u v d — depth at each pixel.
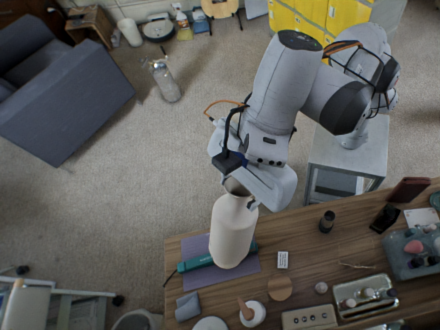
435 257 0.795
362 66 0.553
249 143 0.387
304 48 0.356
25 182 2.068
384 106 1.034
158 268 1.742
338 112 0.423
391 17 2.027
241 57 2.693
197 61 2.680
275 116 0.402
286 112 0.402
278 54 0.359
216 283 0.935
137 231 1.863
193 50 2.761
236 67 2.625
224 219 0.535
